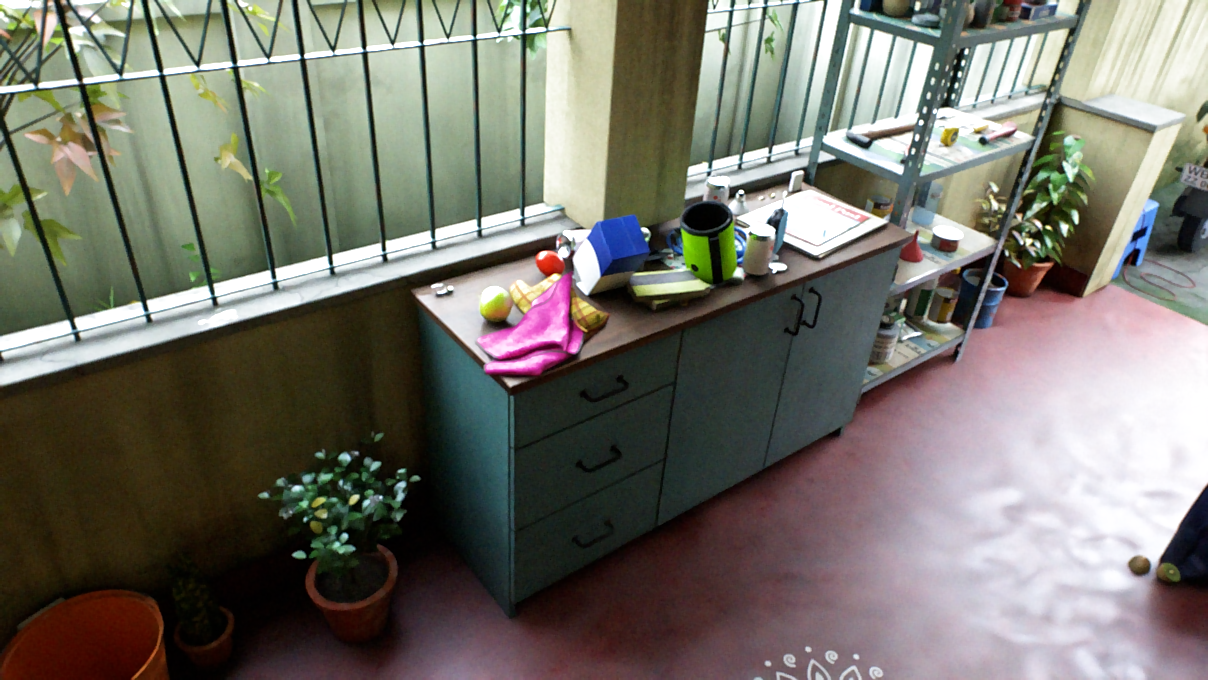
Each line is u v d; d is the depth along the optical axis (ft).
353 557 5.911
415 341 6.505
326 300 5.799
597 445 6.203
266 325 5.651
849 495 8.166
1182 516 8.226
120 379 5.210
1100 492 8.443
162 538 5.950
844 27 7.628
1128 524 8.081
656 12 6.001
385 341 6.329
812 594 7.113
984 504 8.185
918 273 8.677
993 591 7.271
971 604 7.135
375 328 6.215
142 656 5.921
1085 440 9.141
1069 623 7.034
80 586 5.731
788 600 7.043
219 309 5.561
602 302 6.186
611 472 6.485
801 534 7.688
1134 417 9.558
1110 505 8.291
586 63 6.236
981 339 10.767
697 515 7.805
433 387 6.509
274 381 5.899
